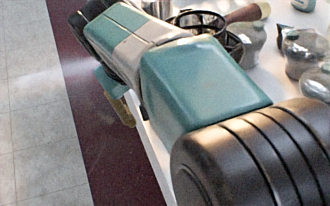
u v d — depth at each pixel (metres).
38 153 2.088
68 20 0.579
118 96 0.714
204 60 0.338
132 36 0.425
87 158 2.050
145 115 0.651
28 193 1.908
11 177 1.981
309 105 0.273
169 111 0.315
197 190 0.252
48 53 2.738
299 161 0.242
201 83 0.318
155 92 0.333
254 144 0.248
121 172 1.976
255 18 1.266
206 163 0.241
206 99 0.305
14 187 1.936
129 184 1.922
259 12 1.267
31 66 2.638
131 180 1.939
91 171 1.988
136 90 0.374
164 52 0.344
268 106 0.307
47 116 2.287
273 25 1.285
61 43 2.820
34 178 1.971
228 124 0.269
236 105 0.299
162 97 0.323
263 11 1.273
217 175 0.235
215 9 1.372
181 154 0.269
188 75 0.325
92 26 0.518
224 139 0.253
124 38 0.433
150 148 0.954
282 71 1.115
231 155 0.242
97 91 2.428
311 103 0.275
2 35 2.927
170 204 0.861
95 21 0.526
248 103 0.300
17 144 2.140
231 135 0.255
